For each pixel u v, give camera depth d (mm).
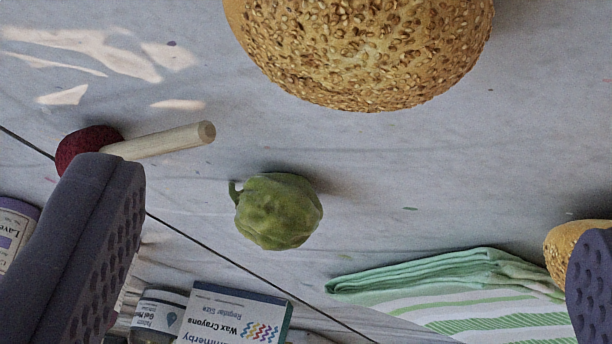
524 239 358
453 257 393
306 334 713
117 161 110
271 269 528
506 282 362
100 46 275
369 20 166
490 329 497
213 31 246
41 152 413
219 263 549
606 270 108
